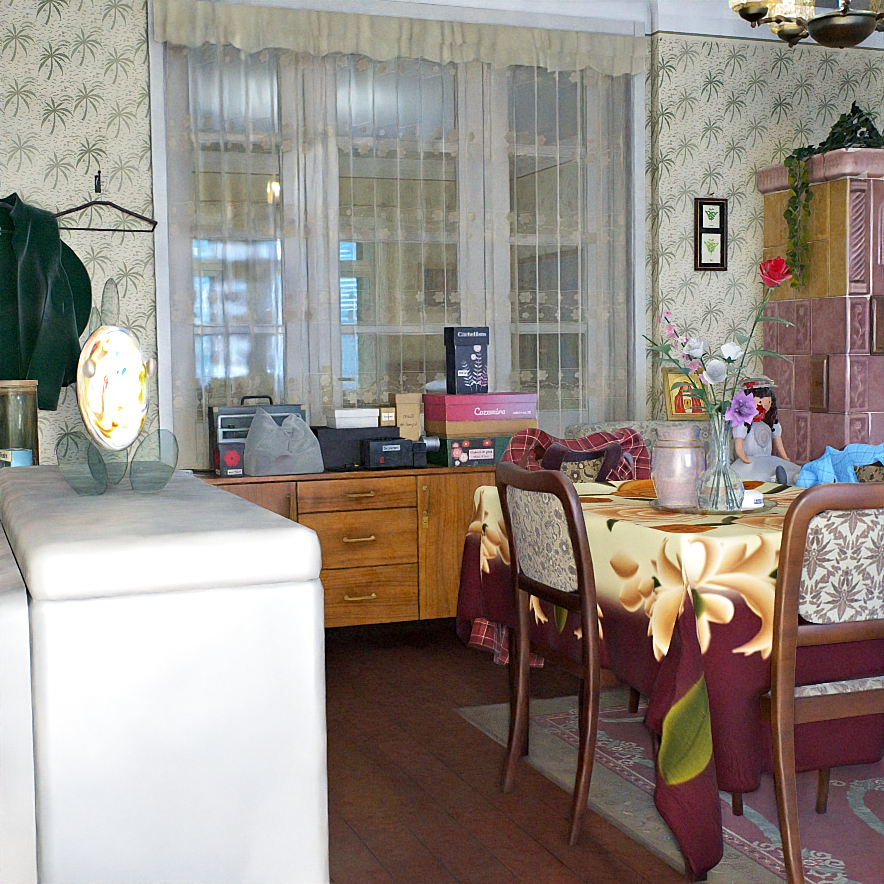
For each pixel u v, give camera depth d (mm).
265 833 697
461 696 4450
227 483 4793
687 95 5849
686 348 3198
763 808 3310
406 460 5042
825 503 2650
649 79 5857
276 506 4868
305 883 707
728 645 2736
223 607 682
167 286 5151
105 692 662
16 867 668
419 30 5408
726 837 3117
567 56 5681
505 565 3615
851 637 2753
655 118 5833
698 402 5523
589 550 3053
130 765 669
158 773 674
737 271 5990
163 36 5077
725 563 2728
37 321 4950
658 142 5816
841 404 5438
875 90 6198
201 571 676
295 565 695
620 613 2978
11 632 660
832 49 6101
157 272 5134
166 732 674
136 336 5136
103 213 5066
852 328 5403
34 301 4946
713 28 5876
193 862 683
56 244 4932
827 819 3226
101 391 837
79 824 661
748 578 2751
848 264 5377
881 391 5468
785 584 2679
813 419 5622
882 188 5412
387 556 5032
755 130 5982
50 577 650
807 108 6072
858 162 5332
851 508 2666
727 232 5944
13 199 4920
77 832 661
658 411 5901
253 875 696
